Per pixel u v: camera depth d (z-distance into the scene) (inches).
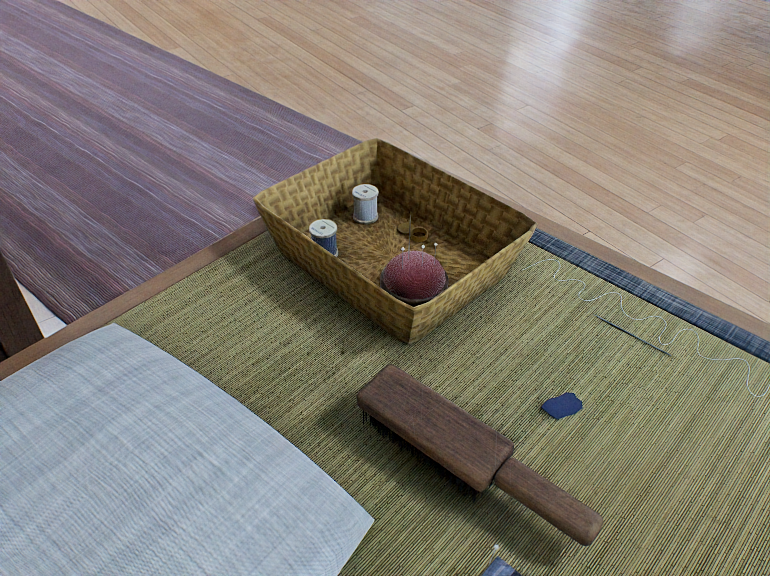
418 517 20.92
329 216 32.34
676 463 22.45
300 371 25.31
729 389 24.83
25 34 93.58
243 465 20.25
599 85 83.34
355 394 24.51
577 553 20.09
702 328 27.22
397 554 20.02
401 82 83.51
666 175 68.11
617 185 66.67
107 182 66.14
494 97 80.68
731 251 59.01
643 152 71.43
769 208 63.94
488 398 24.43
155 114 76.60
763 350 26.28
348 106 78.65
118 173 67.36
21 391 22.28
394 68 86.53
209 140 72.36
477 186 34.89
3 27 95.40
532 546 20.24
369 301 26.13
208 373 25.20
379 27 96.82
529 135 73.93
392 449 22.77
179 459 20.21
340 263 25.88
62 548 18.30
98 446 20.51
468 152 71.14
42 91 80.66
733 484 21.87
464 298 26.98
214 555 18.04
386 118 76.56
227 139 72.55
